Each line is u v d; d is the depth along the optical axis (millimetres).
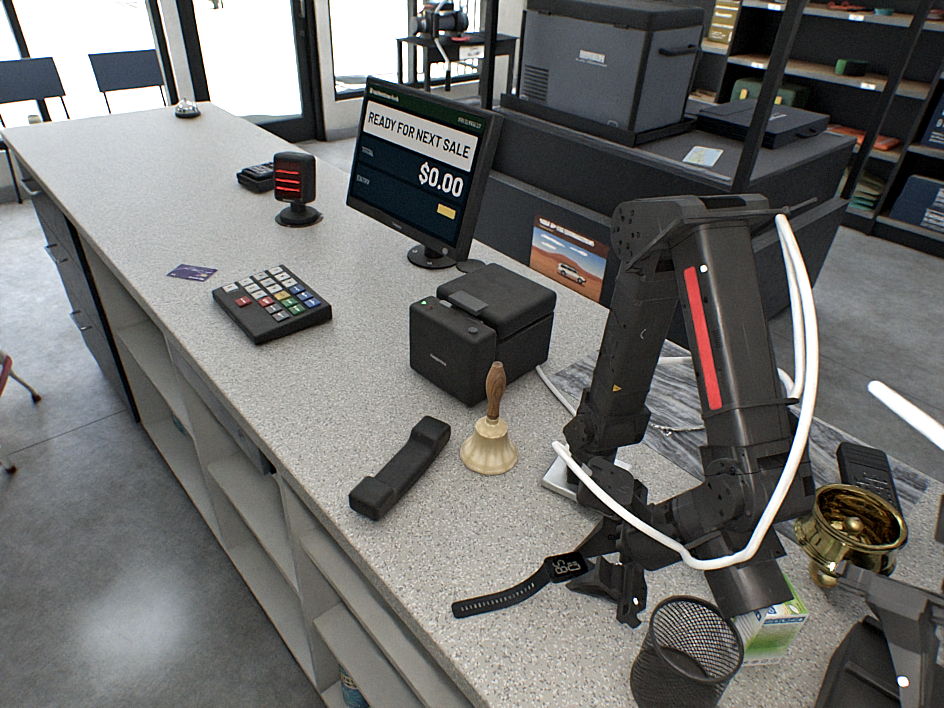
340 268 1307
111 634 1613
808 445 844
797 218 2679
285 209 1503
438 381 974
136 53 3873
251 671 1551
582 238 2669
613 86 2466
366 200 1304
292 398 955
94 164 1753
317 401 951
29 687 1497
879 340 2948
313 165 1443
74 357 2574
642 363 672
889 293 3342
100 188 1610
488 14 2625
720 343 504
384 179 1257
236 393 959
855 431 2400
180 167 1762
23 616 1643
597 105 2553
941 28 3346
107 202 1538
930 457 2297
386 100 1222
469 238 1146
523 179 2893
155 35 3997
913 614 358
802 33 4144
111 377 2165
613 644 651
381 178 1263
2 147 3729
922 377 2714
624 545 610
